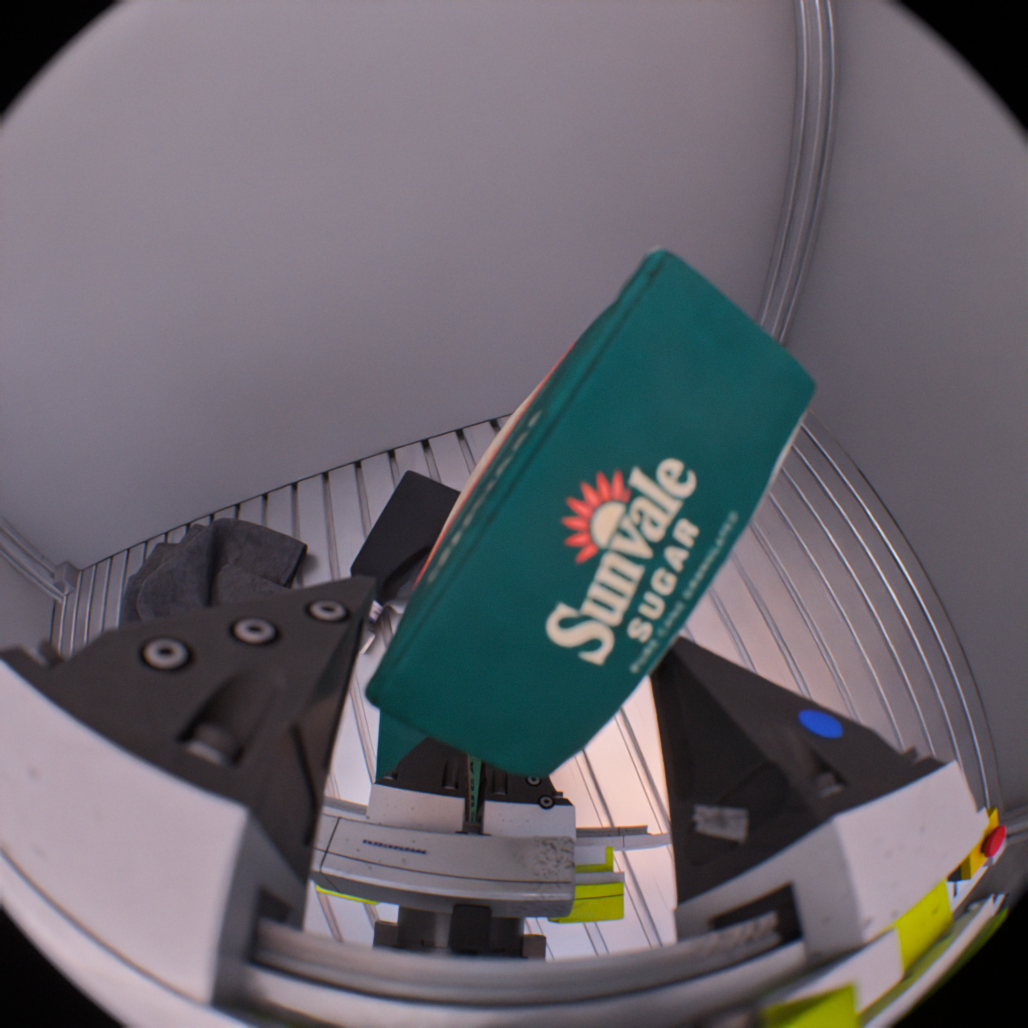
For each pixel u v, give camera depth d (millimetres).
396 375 477
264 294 346
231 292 329
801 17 144
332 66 197
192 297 313
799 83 241
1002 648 252
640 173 352
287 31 150
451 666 68
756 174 363
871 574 407
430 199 331
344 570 469
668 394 65
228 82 168
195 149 205
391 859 111
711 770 60
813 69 205
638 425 65
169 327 323
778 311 505
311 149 255
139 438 396
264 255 316
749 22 181
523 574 66
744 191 382
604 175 349
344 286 373
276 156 247
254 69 169
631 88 269
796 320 518
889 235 294
